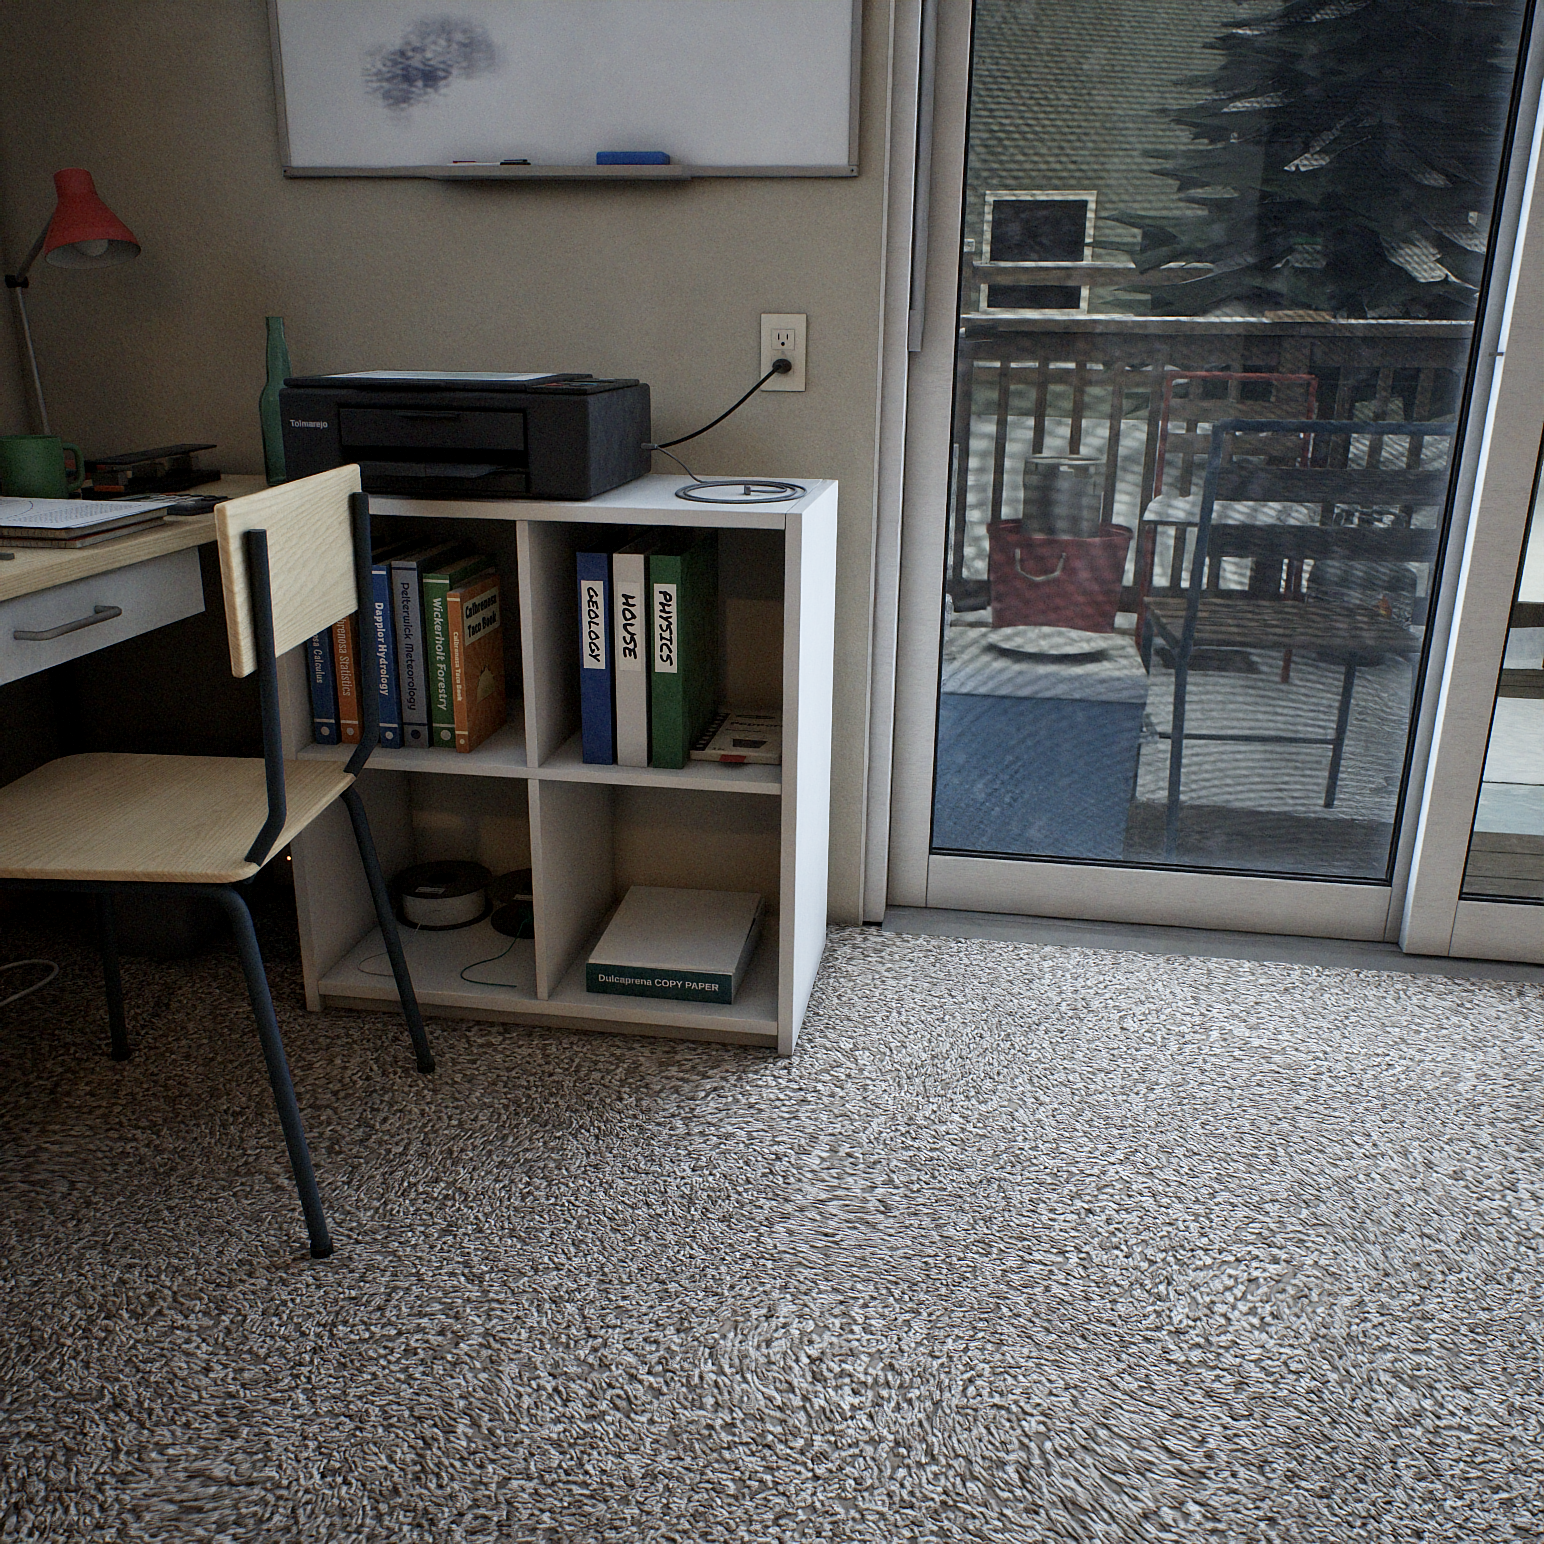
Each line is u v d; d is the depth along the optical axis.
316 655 1.976
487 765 1.936
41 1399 1.353
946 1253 1.581
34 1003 2.117
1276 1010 2.148
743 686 2.231
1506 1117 1.867
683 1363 1.411
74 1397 1.356
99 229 1.974
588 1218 1.634
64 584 1.568
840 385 2.154
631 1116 1.842
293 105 2.144
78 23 2.169
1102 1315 1.487
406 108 2.119
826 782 2.210
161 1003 2.122
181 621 2.456
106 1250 1.567
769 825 2.297
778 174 2.061
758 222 2.100
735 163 2.069
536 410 1.794
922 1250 1.586
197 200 2.224
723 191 2.094
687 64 2.038
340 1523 1.220
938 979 2.233
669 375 2.191
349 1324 1.458
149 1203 1.650
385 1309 1.481
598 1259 1.564
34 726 2.448
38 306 2.320
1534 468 2.058
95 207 1.992
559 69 2.068
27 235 2.286
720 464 2.221
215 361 2.301
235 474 2.356
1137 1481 1.275
